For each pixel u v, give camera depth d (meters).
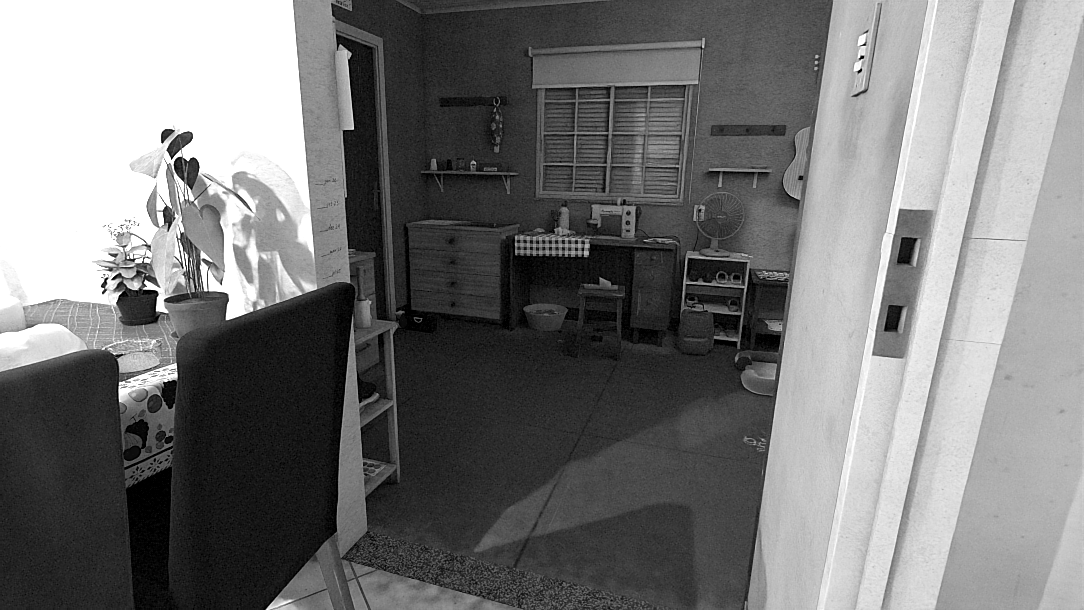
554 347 3.862
